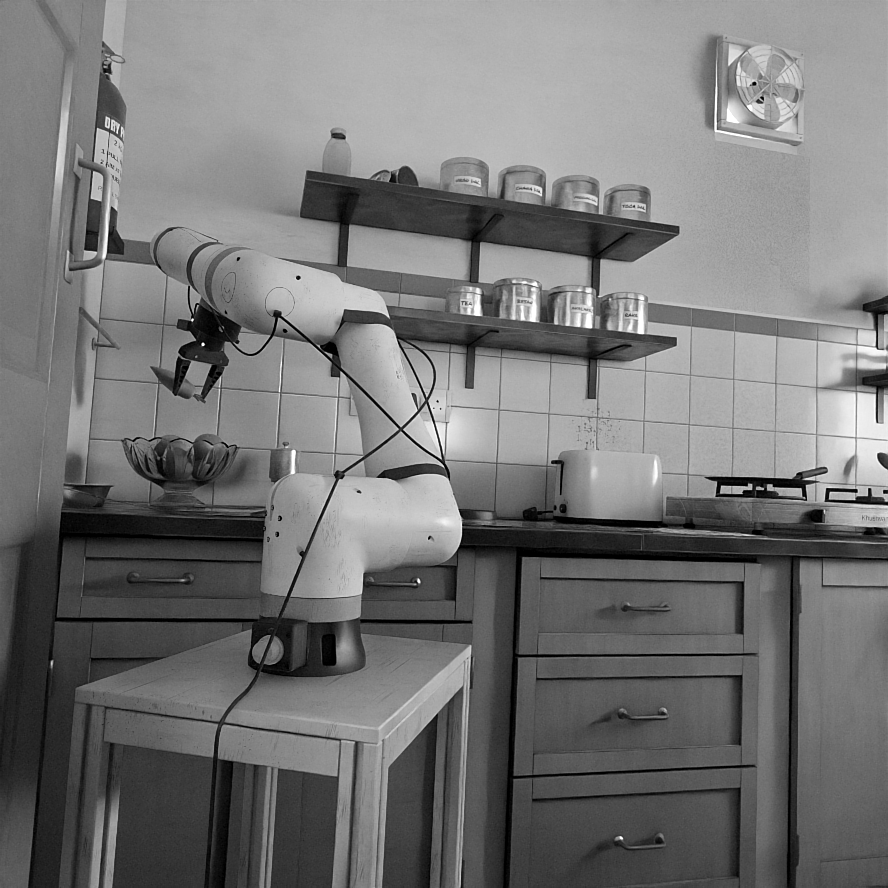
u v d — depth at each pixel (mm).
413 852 1361
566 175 2152
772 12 2366
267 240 1929
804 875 1548
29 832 984
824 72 2401
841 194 2387
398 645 1120
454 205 1818
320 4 2004
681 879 1491
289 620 908
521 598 1437
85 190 1050
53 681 1227
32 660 960
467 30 2105
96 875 798
